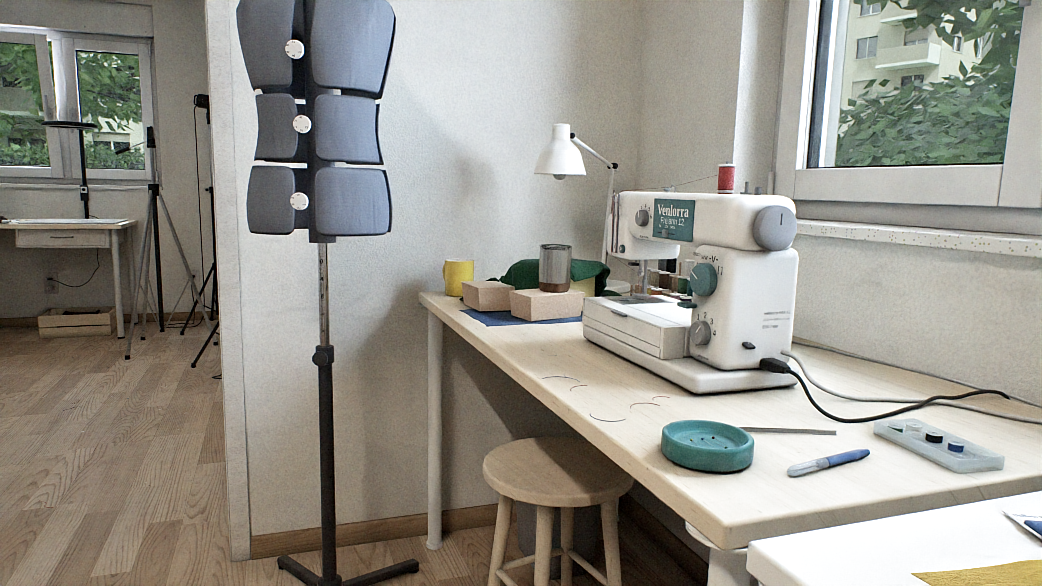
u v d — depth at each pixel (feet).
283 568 6.164
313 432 6.346
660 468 2.446
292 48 4.426
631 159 6.961
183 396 10.992
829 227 4.454
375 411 6.506
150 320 16.590
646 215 3.930
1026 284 3.394
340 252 6.174
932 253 3.873
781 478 2.384
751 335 3.324
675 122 6.287
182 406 10.509
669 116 6.378
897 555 1.893
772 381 3.409
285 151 4.721
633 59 6.800
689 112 6.073
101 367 12.554
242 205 5.850
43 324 14.573
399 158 6.214
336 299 6.227
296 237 6.032
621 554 6.548
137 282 13.301
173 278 16.646
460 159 6.395
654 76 6.605
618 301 4.303
